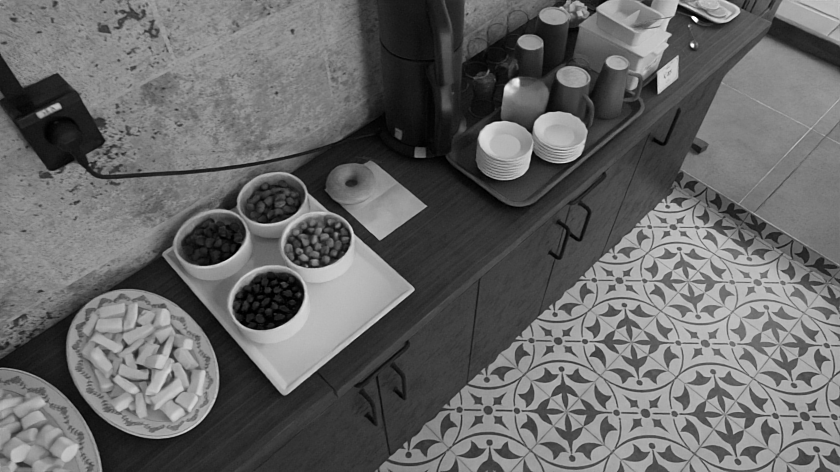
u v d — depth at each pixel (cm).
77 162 95.3
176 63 97.7
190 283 112.7
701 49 154.5
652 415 183.0
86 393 99.9
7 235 94.3
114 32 87.3
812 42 265.0
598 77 134.9
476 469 174.3
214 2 95.7
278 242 119.9
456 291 113.7
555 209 126.0
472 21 146.2
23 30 78.9
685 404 184.8
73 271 107.2
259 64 109.1
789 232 211.6
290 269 108.6
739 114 246.5
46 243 100.0
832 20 268.3
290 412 100.2
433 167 131.8
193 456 96.1
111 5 84.8
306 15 110.0
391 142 134.2
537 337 198.6
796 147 235.4
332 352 104.2
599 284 210.2
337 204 126.0
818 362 192.4
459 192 127.5
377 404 135.1
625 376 190.3
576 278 197.9
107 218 105.7
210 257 112.4
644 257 216.5
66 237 102.0
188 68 99.4
